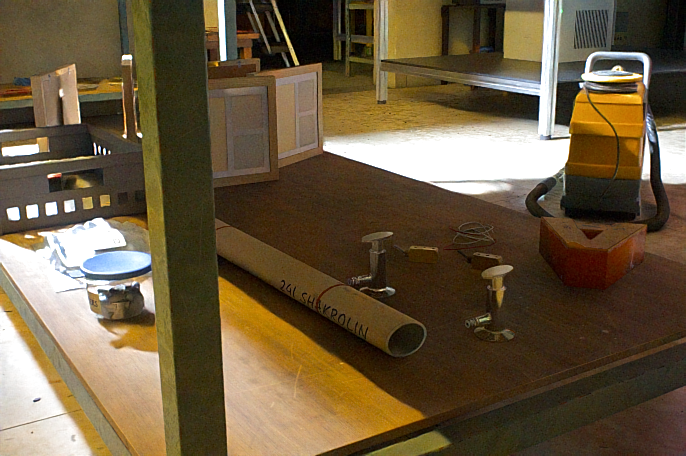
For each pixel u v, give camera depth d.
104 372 0.950
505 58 4.368
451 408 0.863
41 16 3.925
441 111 4.184
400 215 1.569
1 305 1.724
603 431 1.223
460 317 1.094
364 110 4.239
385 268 1.169
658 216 2.193
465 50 5.300
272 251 1.231
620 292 1.175
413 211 1.595
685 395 1.325
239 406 0.871
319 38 8.828
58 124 1.969
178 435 0.653
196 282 0.626
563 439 1.203
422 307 1.129
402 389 0.904
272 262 1.194
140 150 1.576
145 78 0.588
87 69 4.095
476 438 0.836
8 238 1.452
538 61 4.189
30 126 3.873
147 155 0.610
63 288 1.209
